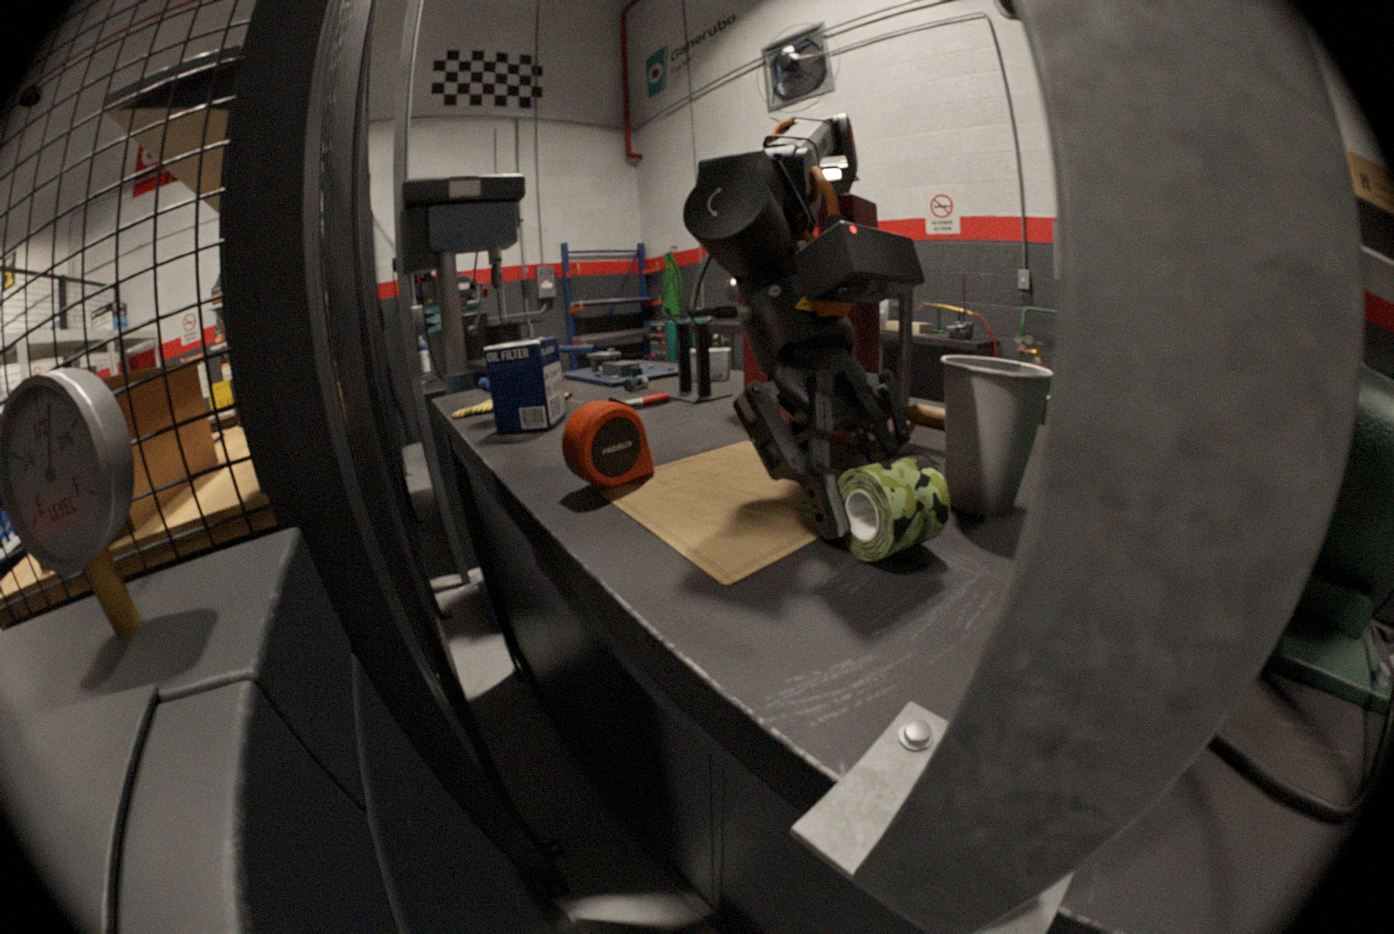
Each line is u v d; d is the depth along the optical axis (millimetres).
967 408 260
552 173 4108
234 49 149
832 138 414
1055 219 1695
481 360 1416
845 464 394
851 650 177
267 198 206
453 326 1220
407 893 118
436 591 1653
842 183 501
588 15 3553
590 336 4697
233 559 181
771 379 285
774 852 263
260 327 237
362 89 809
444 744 424
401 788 212
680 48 3468
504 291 4207
